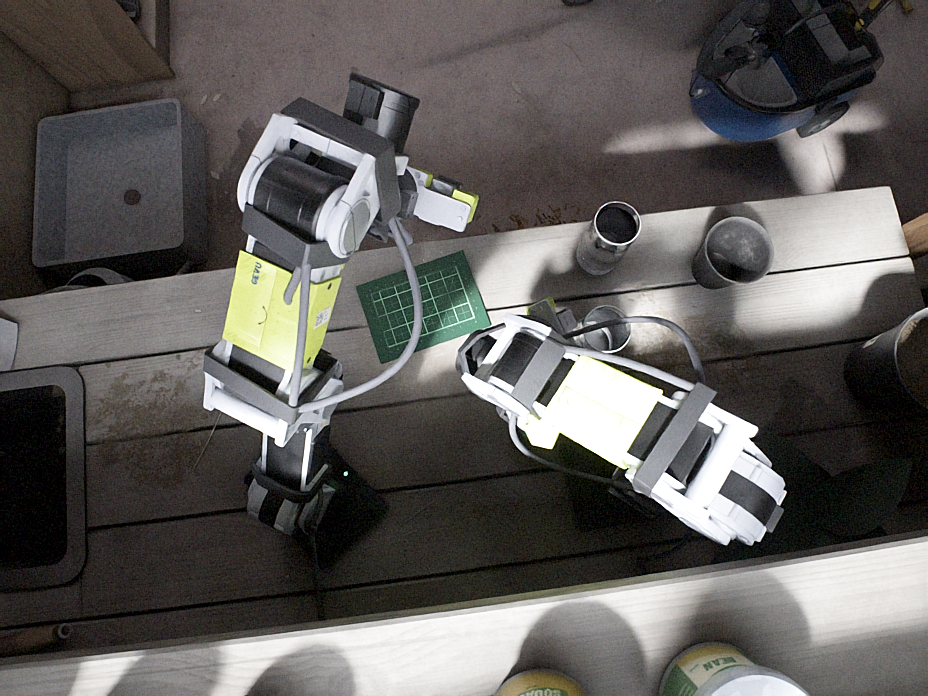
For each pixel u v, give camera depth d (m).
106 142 1.765
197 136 1.752
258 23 1.895
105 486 0.748
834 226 0.814
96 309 0.795
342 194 0.343
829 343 0.784
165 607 0.719
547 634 0.373
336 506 0.709
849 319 0.788
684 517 0.409
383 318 0.787
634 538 0.733
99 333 0.788
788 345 0.781
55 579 0.720
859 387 0.740
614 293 0.809
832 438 0.756
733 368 0.775
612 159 1.791
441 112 1.825
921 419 0.760
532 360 0.443
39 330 0.789
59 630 0.698
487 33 1.881
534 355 0.444
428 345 0.779
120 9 1.553
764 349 0.780
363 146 0.342
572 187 1.773
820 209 0.819
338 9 1.903
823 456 0.752
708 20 1.890
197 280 0.802
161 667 0.370
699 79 1.651
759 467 0.391
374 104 0.369
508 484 0.747
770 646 0.371
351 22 1.893
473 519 0.739
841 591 0.377
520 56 1.864
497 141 1.804
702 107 1.681
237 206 1.766
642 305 0.793
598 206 1.760
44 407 0.833
